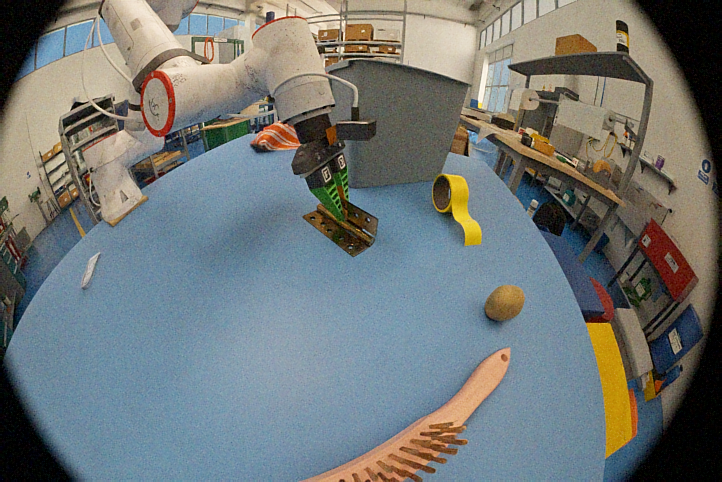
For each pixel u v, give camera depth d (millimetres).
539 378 135
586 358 130
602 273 1203
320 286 244
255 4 5487
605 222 598
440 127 396
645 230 575
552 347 160
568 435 65
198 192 429
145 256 253
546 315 199
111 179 285
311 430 122
